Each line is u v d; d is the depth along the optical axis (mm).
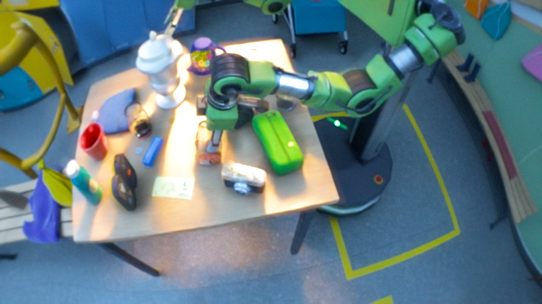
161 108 979
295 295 1426
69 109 1772
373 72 642
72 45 2201
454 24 474
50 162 1752
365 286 1445
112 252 964
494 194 1706
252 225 1610
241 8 2645
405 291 1416
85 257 1427
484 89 1784
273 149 842
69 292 1252
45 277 1269
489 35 1417
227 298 1407
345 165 1506
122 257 1035
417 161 1832
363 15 741
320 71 2198
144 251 1503
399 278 1459
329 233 1596
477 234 1558
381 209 1667
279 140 855
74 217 762
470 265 1448
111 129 916
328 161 1515
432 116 2032
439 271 1459
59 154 1793
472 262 1457
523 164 1376
